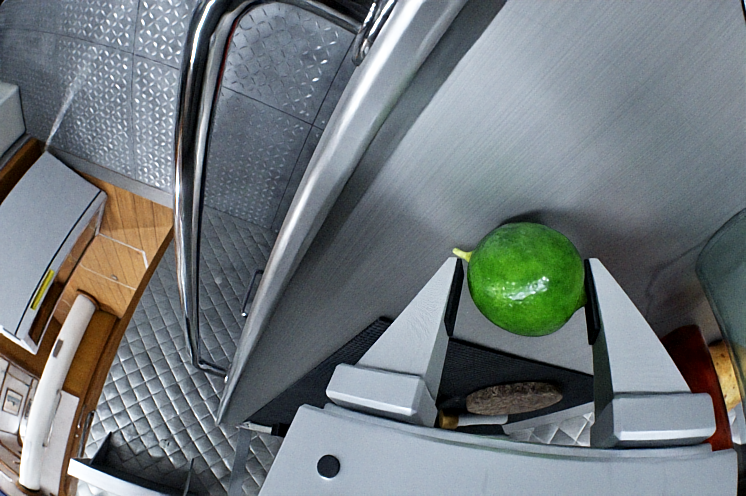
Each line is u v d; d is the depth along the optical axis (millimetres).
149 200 1265
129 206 1296
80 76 726
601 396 74
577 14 56
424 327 101
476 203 110
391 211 115
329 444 73
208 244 1199
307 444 74
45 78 675
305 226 104
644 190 96
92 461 518
